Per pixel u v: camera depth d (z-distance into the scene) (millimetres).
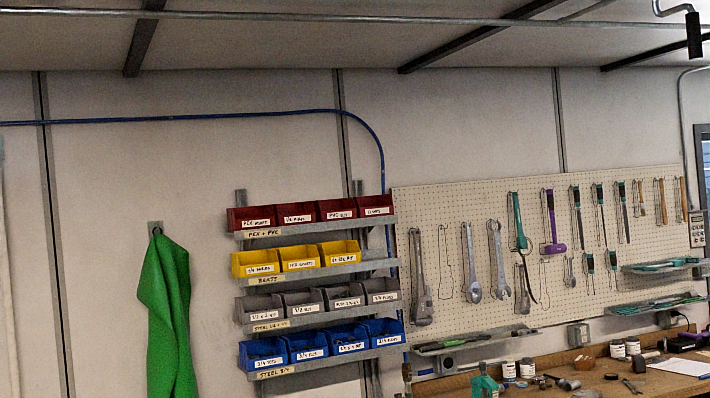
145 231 2686
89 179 2612
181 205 2744
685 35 2998
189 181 2759
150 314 2601
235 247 2824
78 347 2578
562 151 3502
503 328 3295
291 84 2942
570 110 3532
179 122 2751
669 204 3747
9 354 2428
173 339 2578
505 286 3242
